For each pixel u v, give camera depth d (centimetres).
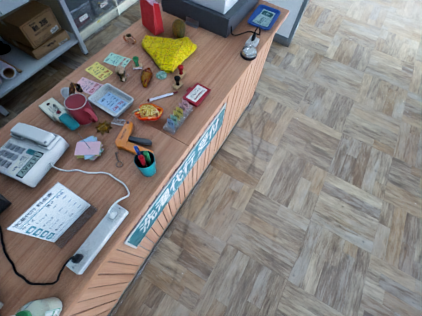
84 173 84.9
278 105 222.3
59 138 82.8
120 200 81.3
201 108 102.1
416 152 208.0
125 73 108.6
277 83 235.5
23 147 83.3
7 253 71.5
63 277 69.5
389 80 248.7
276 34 257.8
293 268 157.4
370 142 209.7
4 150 83.3
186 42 114.8
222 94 106.6
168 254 156.3
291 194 181.8
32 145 83.2
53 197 63.1
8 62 201.6
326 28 283.6
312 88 235.6
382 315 148.3
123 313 139.6
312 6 303.4
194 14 123.2
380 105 231.2
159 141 93.1
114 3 257.1
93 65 109.4
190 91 103.8
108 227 74.1
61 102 98.7
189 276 151.0
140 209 80.3
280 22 134.8
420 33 291.0
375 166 198.5
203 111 101.4
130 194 82.5
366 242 168.6
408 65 261.8
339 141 207.9
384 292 154.4
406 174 196.9
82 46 226.9
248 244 162.6
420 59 267.9
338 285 154.4
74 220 76.0
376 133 214.8
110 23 261.1
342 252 164.3
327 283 154.5
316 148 202.9
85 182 83.4
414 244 170.3
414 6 318.6
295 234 167.9
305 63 252.1
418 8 316.9
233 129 206.2
